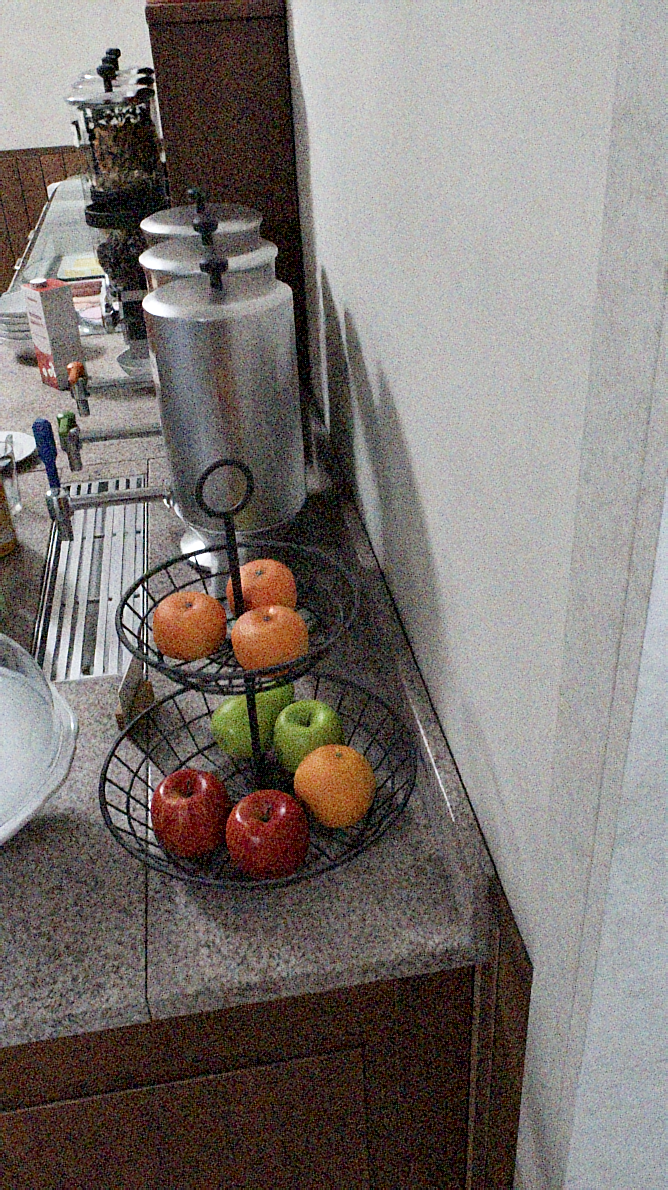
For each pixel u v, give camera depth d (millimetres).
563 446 518
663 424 366
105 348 2174
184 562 1376
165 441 1085
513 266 561
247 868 853
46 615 1294
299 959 820
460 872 821
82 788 1004
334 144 1124
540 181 502
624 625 426
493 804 770
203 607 816
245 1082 893
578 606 480
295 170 1520
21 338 2081
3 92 4089
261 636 780
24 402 1922
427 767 913
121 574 1359
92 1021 798
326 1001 848
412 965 826
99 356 2130
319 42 1138
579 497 460
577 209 460
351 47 952
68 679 1162
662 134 339
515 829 714
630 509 405
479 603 734
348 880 888
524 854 698
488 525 682
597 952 518
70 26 4005
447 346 732
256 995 814
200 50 1400
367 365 1092
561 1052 609
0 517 1378
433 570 882
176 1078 881
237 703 979
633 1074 586
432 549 875
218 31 1391
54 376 1955
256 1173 976
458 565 785
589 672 476
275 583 845
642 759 446
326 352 1428
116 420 1823
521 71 509
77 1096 872
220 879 896
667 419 362
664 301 355
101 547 1473
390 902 865
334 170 1148
